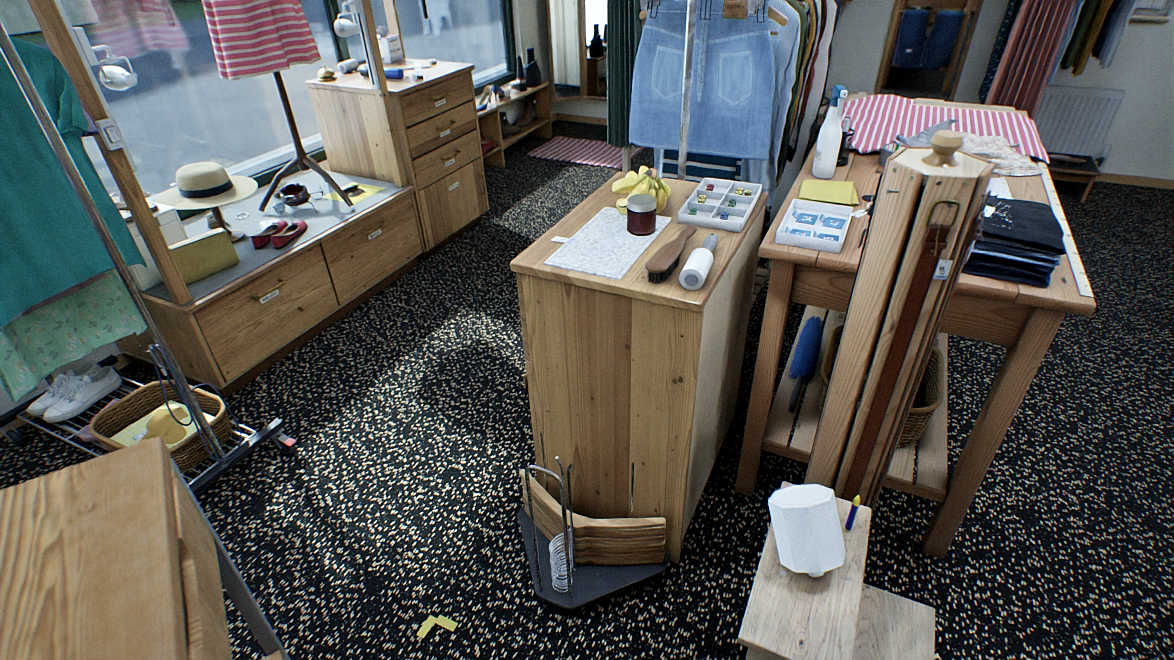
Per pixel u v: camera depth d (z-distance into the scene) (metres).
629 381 1.480
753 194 1.716
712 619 1.643
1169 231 3.440
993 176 1.790
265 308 2.459
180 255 2.245
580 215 1.635
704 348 1.400
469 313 2.918
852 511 1.235
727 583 1.729
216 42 2.378
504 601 1.700
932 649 1.315
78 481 0.790
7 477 2.126
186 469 1.961
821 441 1.438
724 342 1.632
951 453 2.111
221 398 1.914
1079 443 2.135
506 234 3.616
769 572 1.197
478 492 2.021
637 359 1.432
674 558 1.776
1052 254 1.237
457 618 1.663
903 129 2.103
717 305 1.423
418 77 2.999
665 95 1.912
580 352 1.500
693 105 1.892
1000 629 1.602
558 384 1.596
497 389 2.452
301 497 2.022
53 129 1.376
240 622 1.669
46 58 1.594
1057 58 3.471
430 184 3.211
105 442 1.961
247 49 2.398
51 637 0.618
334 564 1.810
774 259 1.466
